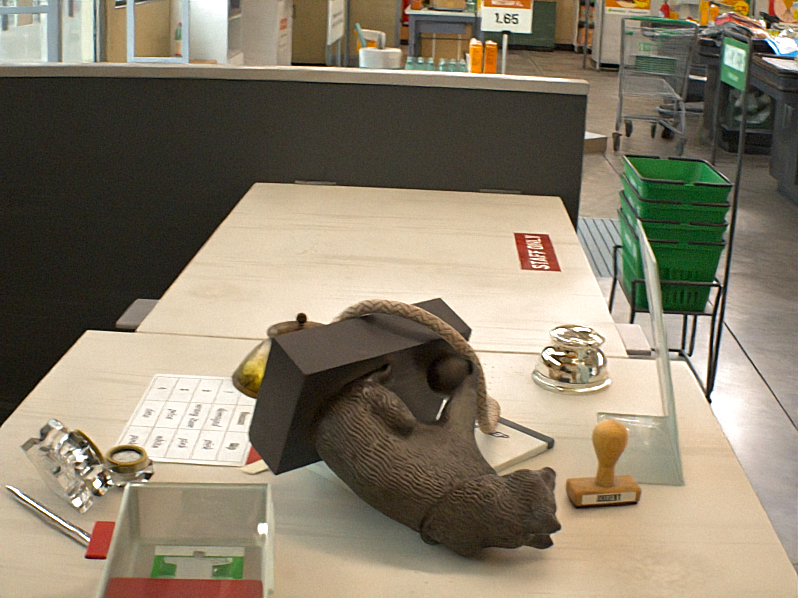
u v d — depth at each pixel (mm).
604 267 4980
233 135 2115
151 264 2203
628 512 919
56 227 2190
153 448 1002
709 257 3378
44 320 2253
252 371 1140
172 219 2172
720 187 3300
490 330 1357
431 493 824
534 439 1038
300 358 859
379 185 2131
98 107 2111
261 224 1819
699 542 869
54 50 4075
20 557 804
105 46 7273
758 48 7681
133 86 2095
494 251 1710
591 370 1166
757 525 895
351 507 916
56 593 762
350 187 2116
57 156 2145
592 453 1030
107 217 2178
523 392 1170
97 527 750
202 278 1519
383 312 923
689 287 3434
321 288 1496
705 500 940
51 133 2131
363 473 838
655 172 3714
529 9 6365
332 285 1510
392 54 3136
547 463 1007
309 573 813
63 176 2157
